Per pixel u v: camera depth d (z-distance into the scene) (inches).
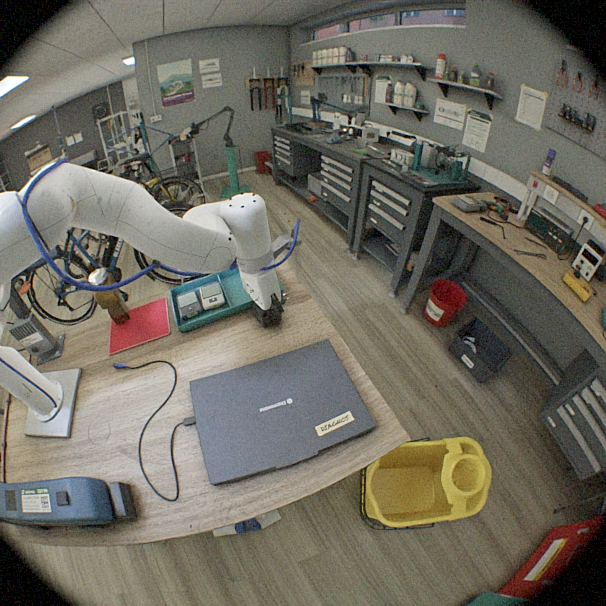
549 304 31.54
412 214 58.98
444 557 28.82
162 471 15.57
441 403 53.51
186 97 113.35
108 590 19.81
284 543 34.58
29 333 18.40
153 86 99.41
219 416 18.19
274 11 73.62
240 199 16.40
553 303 30.70
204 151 142.38
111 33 50.29
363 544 33.77
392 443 17.38
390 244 86.53
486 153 53.94
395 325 70.43
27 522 7.17
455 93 52.23
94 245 106.93
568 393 29.65
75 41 39.89
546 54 20.92
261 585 27.99
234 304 27.50
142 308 27.18
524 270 35.13
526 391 52.23
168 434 17.76
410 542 32.75
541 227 39.02
